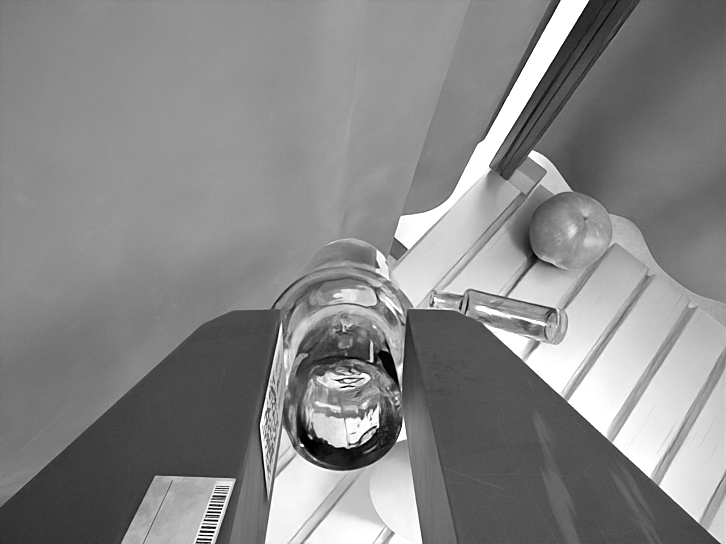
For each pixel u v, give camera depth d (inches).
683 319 21.52
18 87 3.85
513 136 20.44
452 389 3.13
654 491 2.49
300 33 5.31
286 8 4.94
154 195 6.25
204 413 2.90
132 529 2.23
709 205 18.71
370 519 17.00
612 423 19.58
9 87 3.78
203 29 4.68
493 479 2.52
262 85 5.79
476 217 21.90
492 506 2.38
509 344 19.86
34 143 4.23
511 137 20.56
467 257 21.65
